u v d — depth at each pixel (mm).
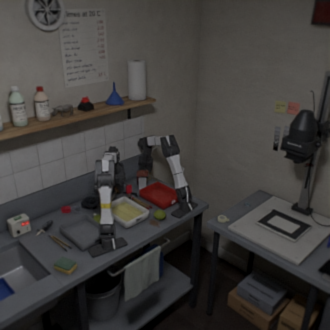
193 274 2502
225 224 2227
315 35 2031
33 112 1894
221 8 2414
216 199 2993
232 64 2484
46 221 2065
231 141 2694
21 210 2009
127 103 2142
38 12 1740
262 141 2497
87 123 2159
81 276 1666
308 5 2009
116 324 2239
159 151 2702
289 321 2307
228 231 2161
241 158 2674
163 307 2365
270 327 2460
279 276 2753
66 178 2176
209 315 2581
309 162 2171
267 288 2541
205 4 2495
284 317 2325
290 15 2098
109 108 2043
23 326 2321
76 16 1886
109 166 1717
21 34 1723
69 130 2086
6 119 1805
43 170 2044
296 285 2661
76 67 1982
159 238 3065
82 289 1742
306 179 2216
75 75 1994
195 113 2858
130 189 2243
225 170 2824
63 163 2125
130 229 2001
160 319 2546
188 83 2683
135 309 2348
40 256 1788
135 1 2118
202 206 2227
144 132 2524
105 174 1717
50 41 1835
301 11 2046
